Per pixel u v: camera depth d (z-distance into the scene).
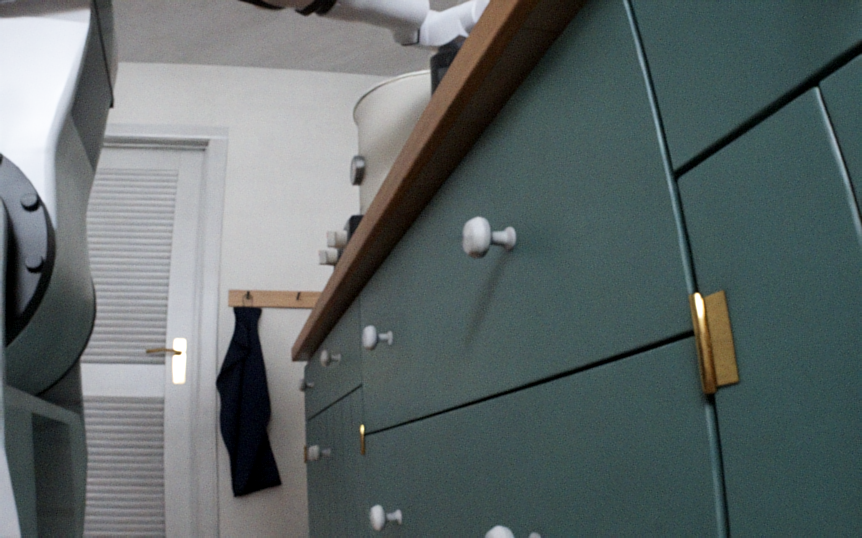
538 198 0.487
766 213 0.273
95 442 2.527
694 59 0.317
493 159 0.573
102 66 0.456
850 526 0.219
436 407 0.700
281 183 2.960
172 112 2.939
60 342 0.362
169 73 2.995
